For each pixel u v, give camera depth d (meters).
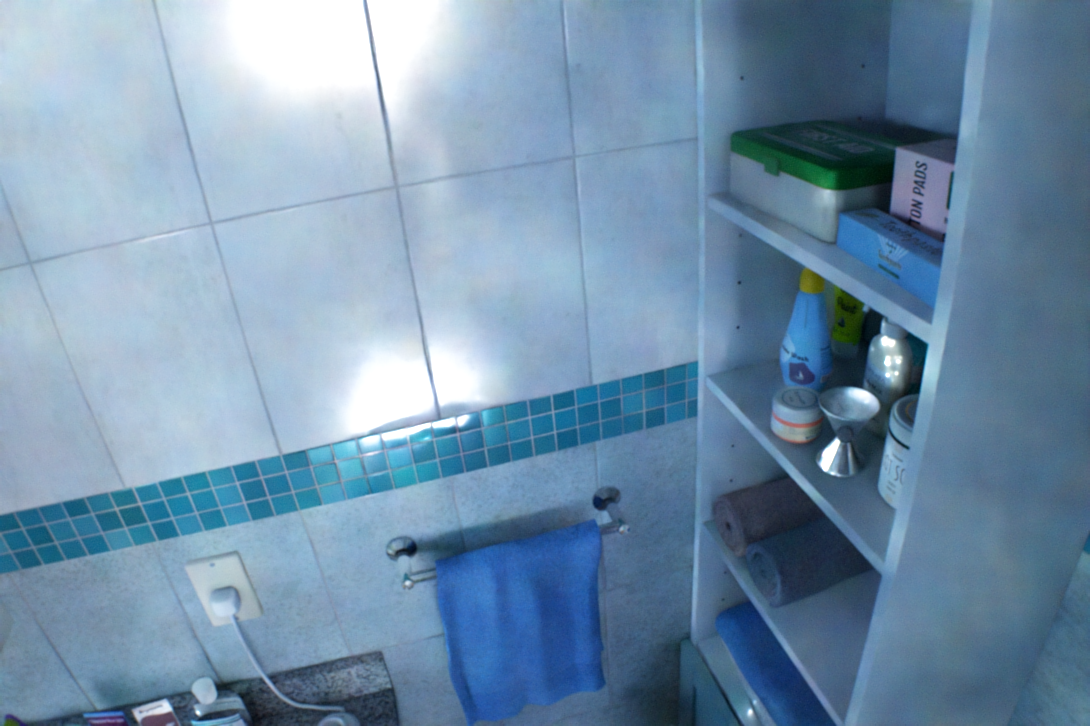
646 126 0.836
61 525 0.866
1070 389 0.594
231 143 0.730
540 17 0.753
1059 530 0.693
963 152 0.465
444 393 0.924
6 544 0.859
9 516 0.842
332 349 0.860
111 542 0.896
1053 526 0.686
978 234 0.488
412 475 0.967
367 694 1.101
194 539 0.926
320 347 0.855
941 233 0.618
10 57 0.636
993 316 0.527
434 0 0.719
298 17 0.693
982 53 0.428
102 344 0.784
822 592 0.961
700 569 1.163
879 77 0.858
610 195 0.863
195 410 0.848
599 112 0.815
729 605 1.225
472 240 0.846
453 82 0.761
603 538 1.105
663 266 0.924
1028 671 0.824
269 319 0.824
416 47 0.736
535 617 1.015
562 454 1.014
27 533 0.859
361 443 0.926
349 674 1.072
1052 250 0.514
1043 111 0.456
